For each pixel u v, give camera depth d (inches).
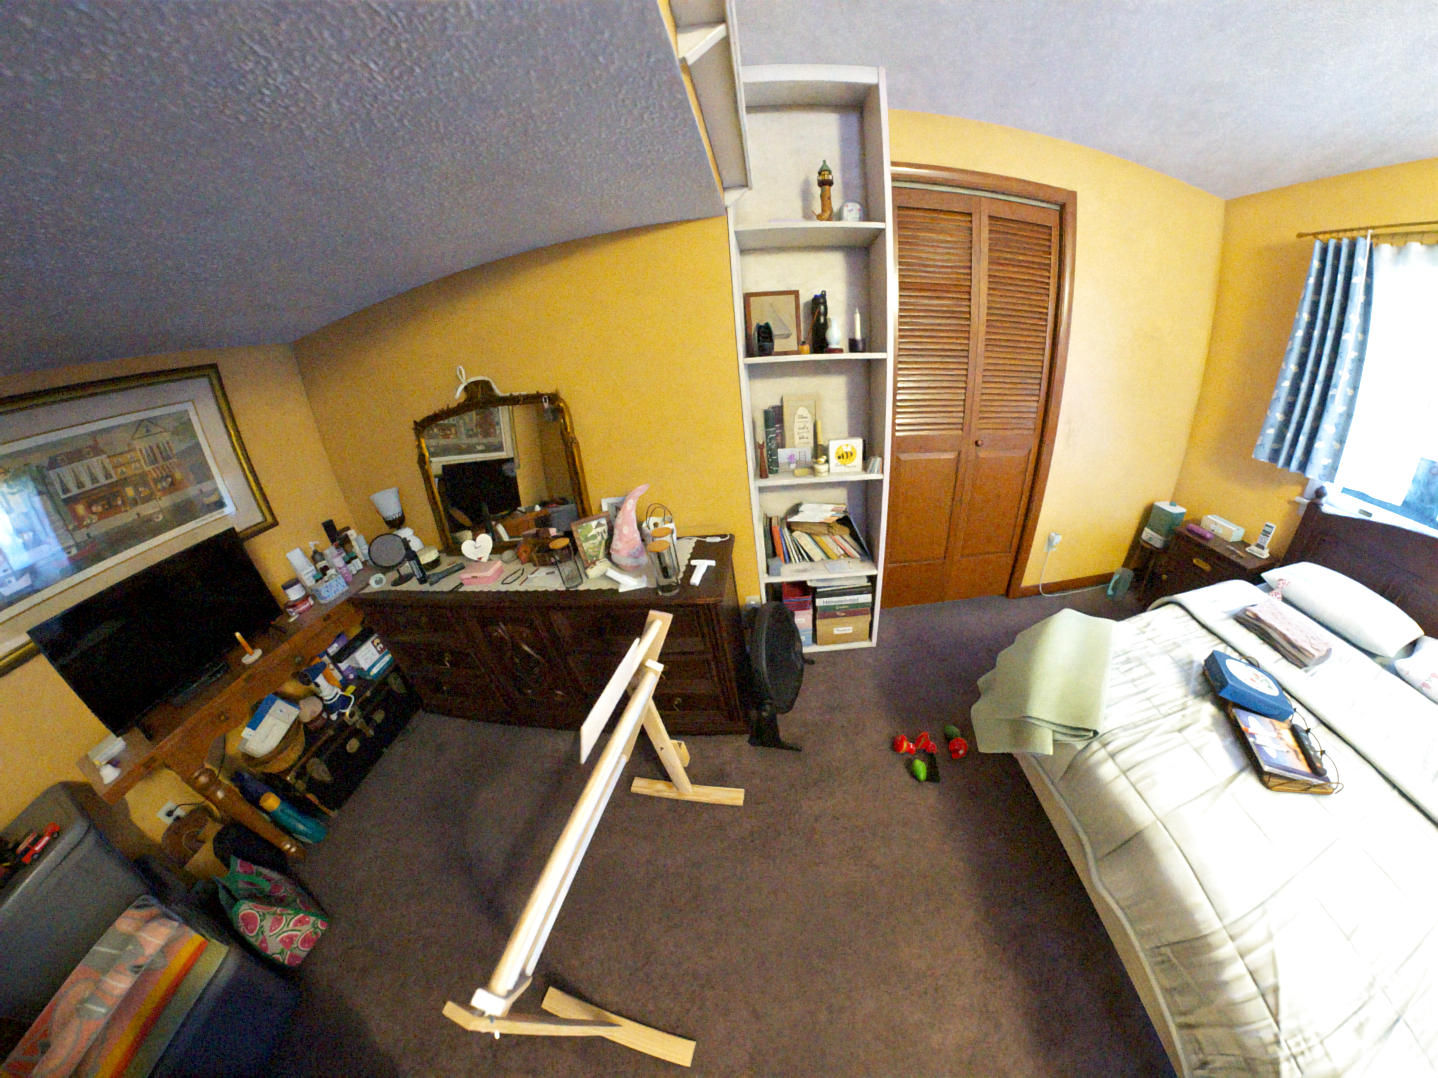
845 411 65.08
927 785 46.71
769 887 35.42
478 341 46.56
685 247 44.29
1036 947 25.00
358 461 51.99
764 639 51.94
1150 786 22.38
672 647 49.33
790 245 52.09
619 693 24.41
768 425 58.70
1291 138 22.72
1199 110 26.77
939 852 37.57
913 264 56.21
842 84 38.32
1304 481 42.99
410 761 45.39
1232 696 25.09
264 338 33.39
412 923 24.03
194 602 21.73
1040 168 47.19
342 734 38.49
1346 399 31.63
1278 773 17.30
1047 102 36.05
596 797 20.63
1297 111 18.15
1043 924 27.00
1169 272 53.93
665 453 56.46
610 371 50.66
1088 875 25.34
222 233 11.59
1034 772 37.44
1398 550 25.68
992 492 74.76
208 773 17.13
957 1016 20.69
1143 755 25.06
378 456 52.11
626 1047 18.60
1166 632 38.65
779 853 39.46
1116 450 70.74
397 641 47.85
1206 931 12.25
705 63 17.74
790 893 34.69
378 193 18.34
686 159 27.67
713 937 29.86
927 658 70.99
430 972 19.97
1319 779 15.34
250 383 33.76
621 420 53.83
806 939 29.70
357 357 44.25
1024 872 33.01
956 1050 17.85
